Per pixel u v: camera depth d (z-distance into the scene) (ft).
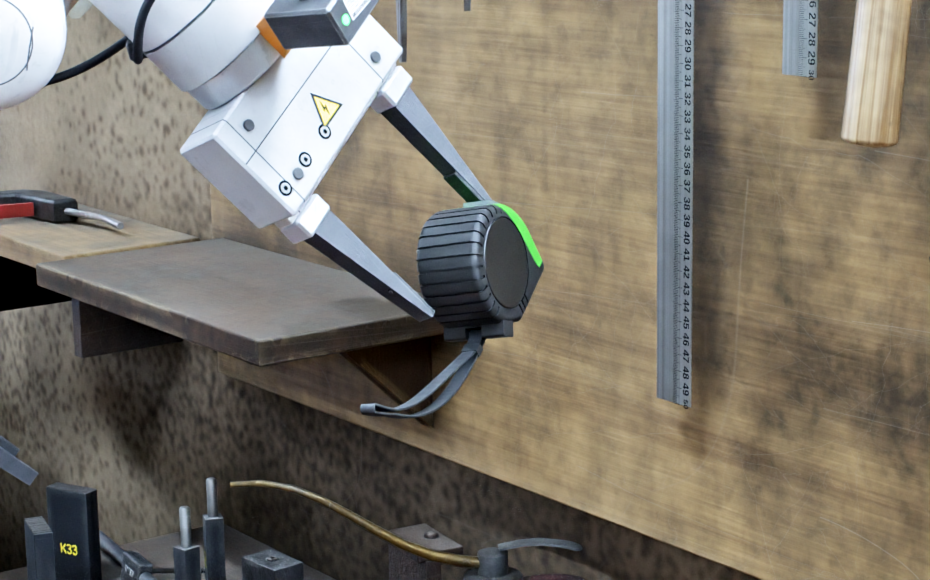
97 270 5.134
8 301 6.513
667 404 4.152
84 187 6.471
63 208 6.141
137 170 6.159
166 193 6.028
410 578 4.762
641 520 4.270
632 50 4.089
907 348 3.605
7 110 6.870
